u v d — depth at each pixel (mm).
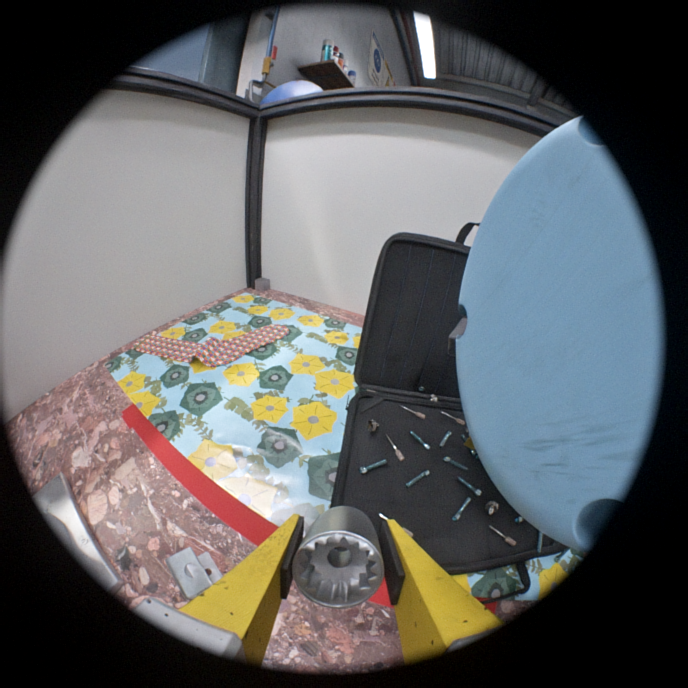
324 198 528
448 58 1784
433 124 328
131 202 307
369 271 571
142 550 121
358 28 678
